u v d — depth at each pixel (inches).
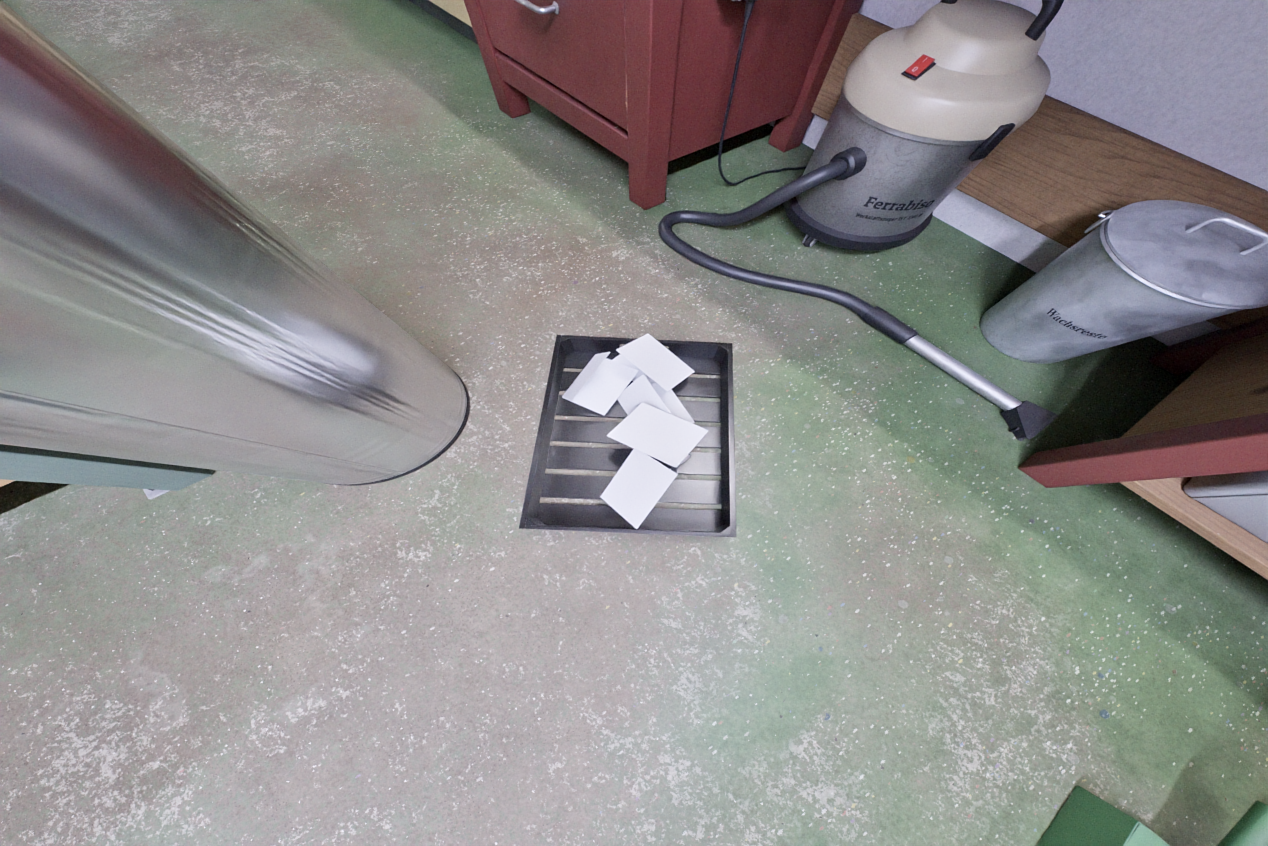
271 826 19.56
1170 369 31.97
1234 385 23.26
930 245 37.21
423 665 22.47
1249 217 24.81
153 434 13.21
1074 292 25.54
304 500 25.94
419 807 20.02
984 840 20.21
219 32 47.84
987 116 22.99
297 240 34.94
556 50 30.88
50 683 21.58
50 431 11.52
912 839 20.14
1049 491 27.84
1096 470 24.12
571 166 40.08
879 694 22.62
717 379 30.21
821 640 23.63
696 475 27.48
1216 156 24.87
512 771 20.71
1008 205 32.97
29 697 21.31
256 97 42.96
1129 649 23.97
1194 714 22.72
